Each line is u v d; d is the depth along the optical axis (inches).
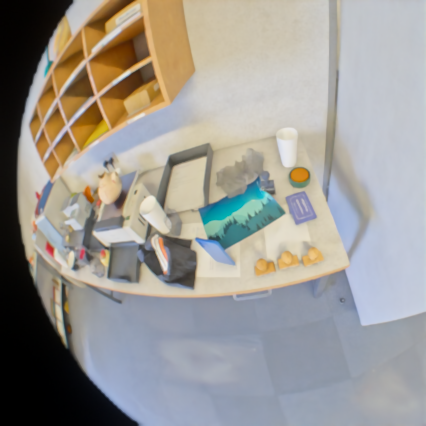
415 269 18.31
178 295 18.86
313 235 24.70
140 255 20.45
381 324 37.57
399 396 19.46
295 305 44.01
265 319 41.46
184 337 35.07
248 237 24.86
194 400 19.77
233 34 23.46
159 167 35.57
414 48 12.44
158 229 23.74
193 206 28.03
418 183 17.27
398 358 29.19
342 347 34.96
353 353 33.29
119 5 7.08
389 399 19.80
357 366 30.38
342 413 19.73
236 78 29.12
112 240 19.85
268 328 39.75
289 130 30.95
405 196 20.01
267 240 24.50
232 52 25.64
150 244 19.84
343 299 42.88
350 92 29.24
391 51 15.96
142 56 19.40
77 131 12.68
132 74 18.74
